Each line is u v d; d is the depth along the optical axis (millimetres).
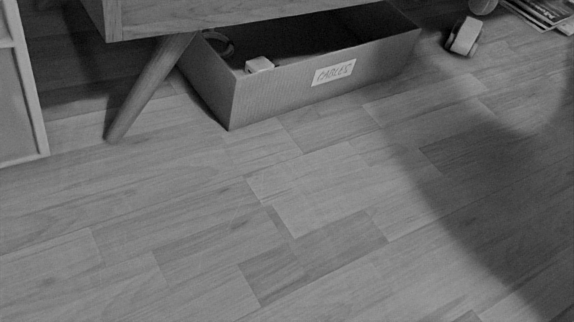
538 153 919
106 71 807
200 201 680
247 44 937
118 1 520
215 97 774
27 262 574
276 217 690
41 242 593
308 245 671
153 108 777
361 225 715
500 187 836
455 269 702
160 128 752
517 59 1130
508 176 859
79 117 731
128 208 648
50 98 743
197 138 756
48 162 668
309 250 666
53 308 547
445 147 873
